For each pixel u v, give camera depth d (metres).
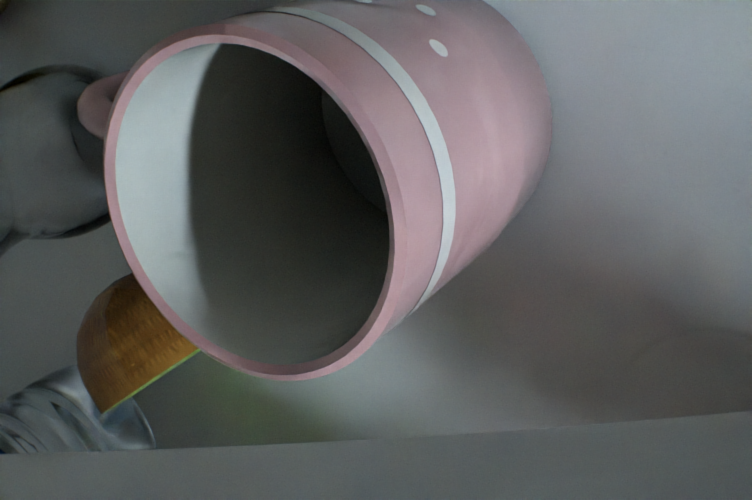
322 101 0.318
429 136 0.224
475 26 0.263
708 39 0.262
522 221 0.306
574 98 0.285
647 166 0.282
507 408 0.330
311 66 0.211
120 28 0.354
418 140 0.220
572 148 0.291
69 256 0.406
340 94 0.210
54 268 0.413
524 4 0.283
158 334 0.331
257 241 0.286
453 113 0.235
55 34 0.370
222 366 0.385
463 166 0.235
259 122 0.296
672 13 0.264
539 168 0.283
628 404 0.309
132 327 0.331
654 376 0.302
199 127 0.273
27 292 0.427
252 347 0.253
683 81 0.269
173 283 0.260
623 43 0.273
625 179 0.286
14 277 0.428
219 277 0.270
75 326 0.419
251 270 0.278
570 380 0.316
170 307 0.255
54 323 0.425
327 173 0.318
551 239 0.303
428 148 0.223
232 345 0.253
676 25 0.264
